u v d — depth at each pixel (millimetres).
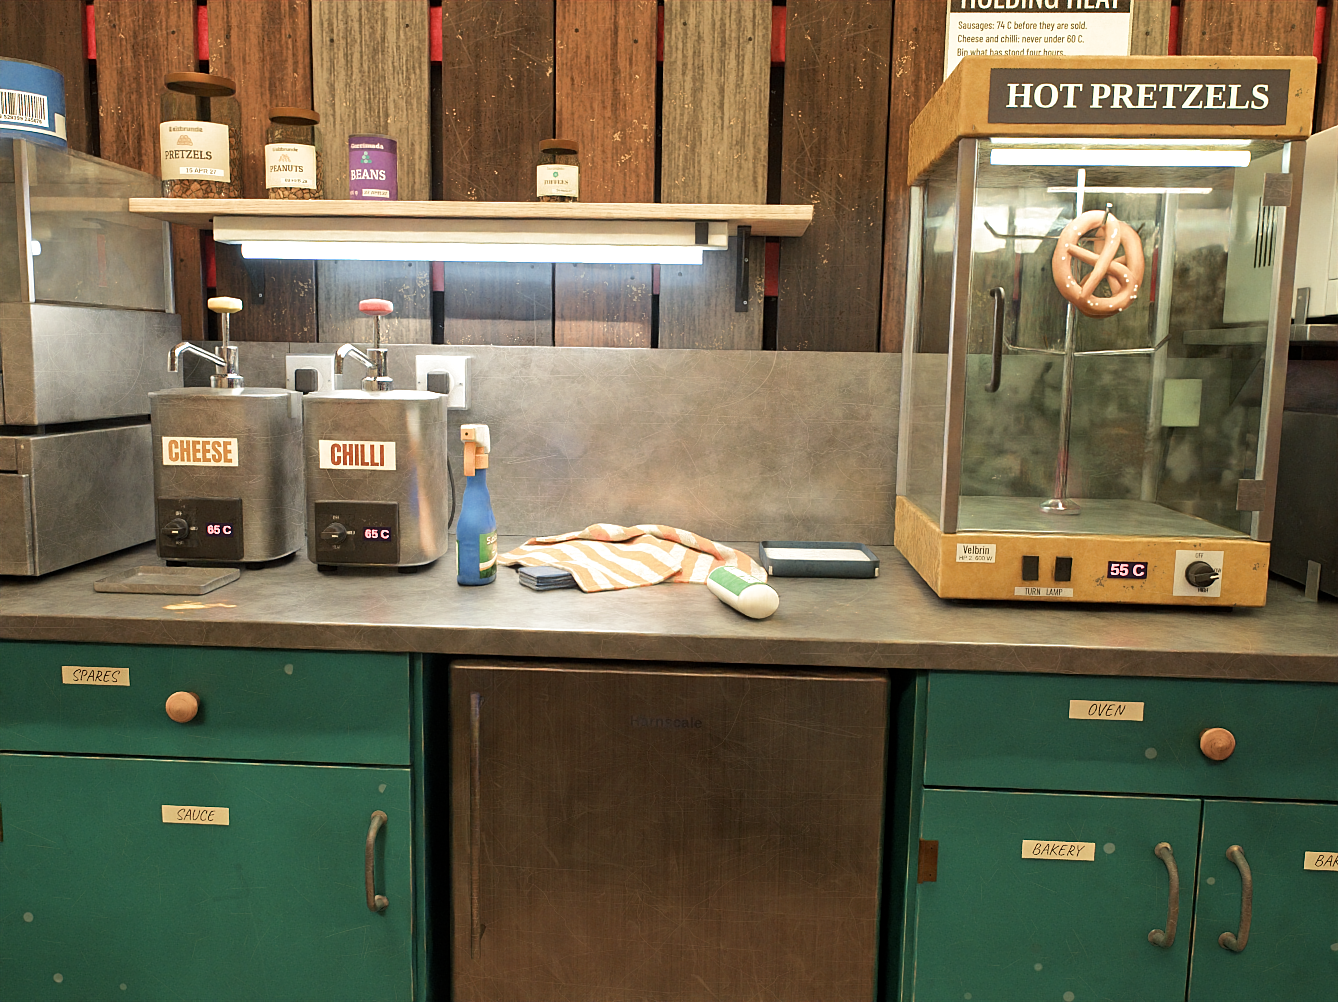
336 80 1939
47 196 1992
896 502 1882
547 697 1400
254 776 1403
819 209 1919
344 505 1609
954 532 1477
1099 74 1389
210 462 1628
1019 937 1373
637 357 1962
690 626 1365
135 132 1968
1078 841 1354
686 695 1389
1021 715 1338
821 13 1878
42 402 1531
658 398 1969
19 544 1510
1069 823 1351
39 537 1531
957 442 1461
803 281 1936
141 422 1848
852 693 1377
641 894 1426
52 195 1991
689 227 1715
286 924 1426
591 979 1444
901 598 1546
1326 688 1313
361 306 1666
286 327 1999
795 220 1697
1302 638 1359
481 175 1946
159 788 1412
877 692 1375
